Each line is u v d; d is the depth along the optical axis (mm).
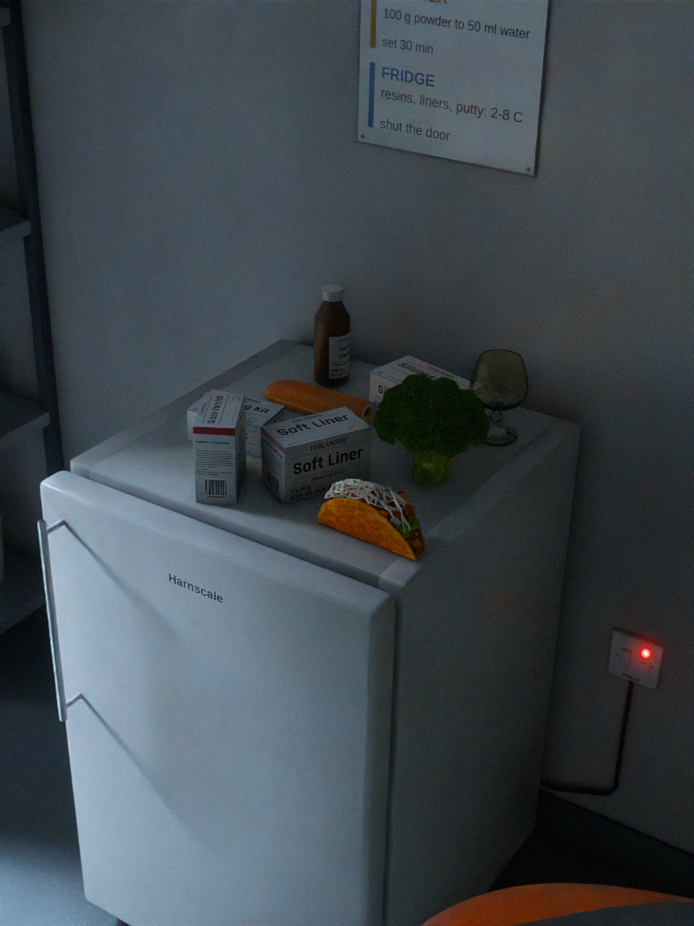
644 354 1949
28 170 2457
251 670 1759
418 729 1804
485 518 1796
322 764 1758
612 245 1907
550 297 1995
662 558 2073
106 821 2099
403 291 2136
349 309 2209
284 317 2292
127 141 2325
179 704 1873
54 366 2668
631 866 2356
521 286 2015
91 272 2504
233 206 2255
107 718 1983
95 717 1999
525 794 2303
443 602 1754
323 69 2050
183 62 2190
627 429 2015
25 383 2739
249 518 1765
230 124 2189
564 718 2312
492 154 1948
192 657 1815
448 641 1807
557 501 2020
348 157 2090
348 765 1730
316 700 1713
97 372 2606
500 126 1923
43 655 2882
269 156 2172
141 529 1766
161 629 1828
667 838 2295
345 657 1652
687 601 2079
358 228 2134
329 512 1727
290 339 2305
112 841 2113
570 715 2302
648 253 1882
